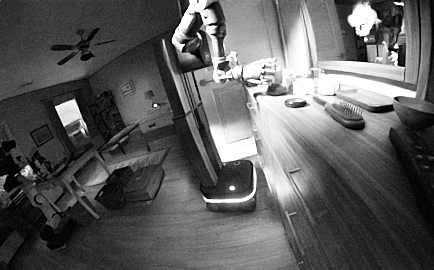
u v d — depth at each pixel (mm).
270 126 536
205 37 635
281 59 1263
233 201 975
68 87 2039
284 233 825
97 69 2746
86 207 878
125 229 922
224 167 1210
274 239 802
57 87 1638
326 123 278
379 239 83
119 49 2496
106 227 912
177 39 457
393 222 81
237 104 1392
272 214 983
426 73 177
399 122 216
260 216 988
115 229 907
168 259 713
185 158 1937
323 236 235
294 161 351
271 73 461
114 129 3519
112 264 582
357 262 122
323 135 242
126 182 1358
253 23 1052
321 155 197
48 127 1416
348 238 149
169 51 587
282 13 945
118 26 1539
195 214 1082
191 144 826
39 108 1130
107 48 2044
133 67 3213
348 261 143
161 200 1264
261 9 999
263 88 747
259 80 477
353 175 148
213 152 1062
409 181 106
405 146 126
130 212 1121
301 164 306
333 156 188
